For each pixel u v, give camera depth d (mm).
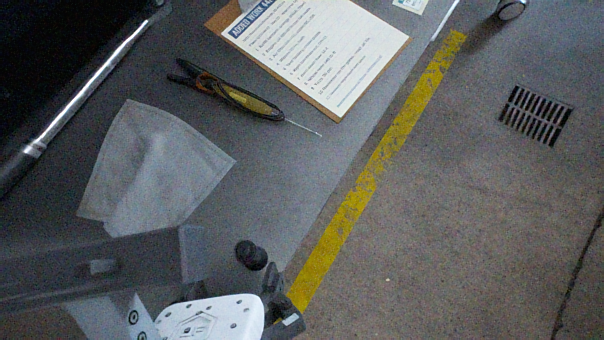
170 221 523
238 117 580
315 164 555
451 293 1332
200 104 586
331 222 1411
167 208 529
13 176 522
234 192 539
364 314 1306
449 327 1294
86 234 517
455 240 1395
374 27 634
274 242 515
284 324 284
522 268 1363
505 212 1432
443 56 1667
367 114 583
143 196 531
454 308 1315
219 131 571
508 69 1648
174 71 606
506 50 1681
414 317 1304
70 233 517
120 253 179
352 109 586
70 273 184
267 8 645
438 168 1489
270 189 541
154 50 619
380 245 1385
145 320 205
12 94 588
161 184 541
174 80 594
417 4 654
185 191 538
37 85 595
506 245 1390
